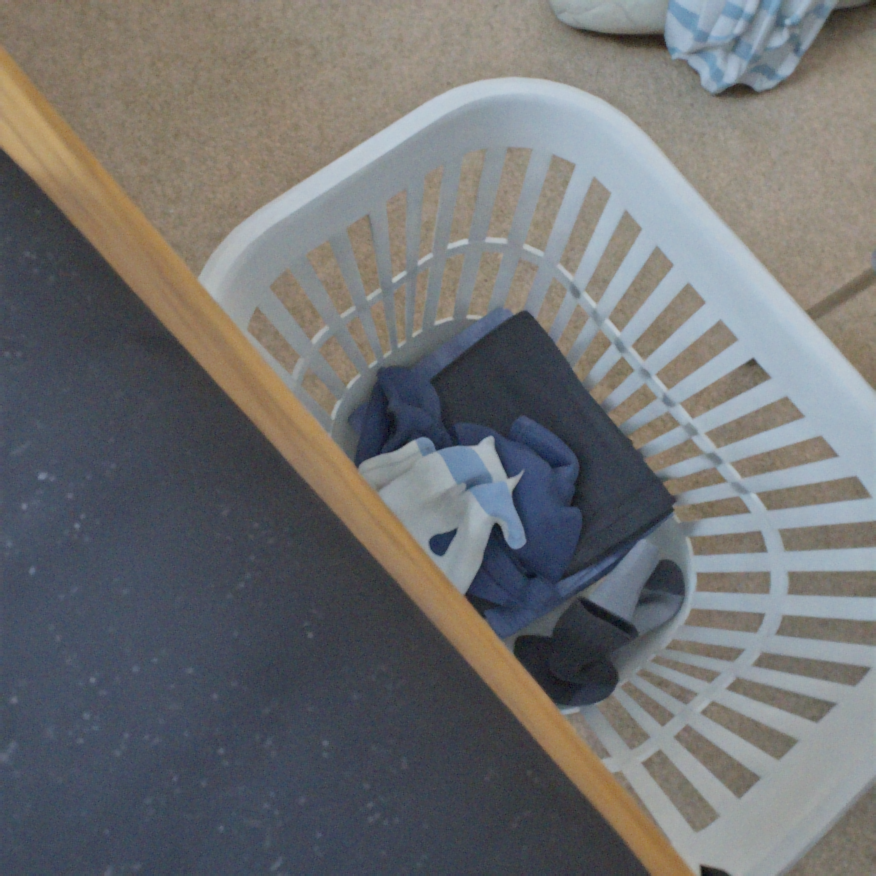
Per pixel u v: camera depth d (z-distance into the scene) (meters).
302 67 1.048
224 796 0.123
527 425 0.798
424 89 1.054
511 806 0.135
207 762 0.124
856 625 0.927
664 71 1.091
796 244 1.042
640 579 0.796
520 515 0.756
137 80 1.024
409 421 0.771
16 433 0.133
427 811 0.128
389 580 0.156
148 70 1.029
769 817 0.505
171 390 0.147
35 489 0.130
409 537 0.181
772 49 1.021
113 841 0.125
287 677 0.128
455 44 1.075
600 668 0.770
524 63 1.076
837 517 0.642
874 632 0.927
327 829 0.124
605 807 0.167
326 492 0.178
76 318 0.146
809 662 0.912
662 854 0.167
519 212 0.726
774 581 0.723
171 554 0.131
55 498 0.130
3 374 0.135
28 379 0.136
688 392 0.716
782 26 1.007
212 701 0.125
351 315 0.748
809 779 0.512
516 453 0.766
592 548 0.793
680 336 0.679
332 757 0.126
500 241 0.771
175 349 0.158
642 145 0.598
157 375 0.148
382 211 0.634
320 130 1.027
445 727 0.136
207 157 1.005
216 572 0.132
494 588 0.790
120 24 1.042
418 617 0.153
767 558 0.737
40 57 1.021
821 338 0.571
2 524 0.130
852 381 0.565
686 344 0.678
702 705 0.681
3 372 0.135
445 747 0.134
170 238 0.975
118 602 0.127
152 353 0.151
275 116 1.027
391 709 0.133
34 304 0.143
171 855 0.124
